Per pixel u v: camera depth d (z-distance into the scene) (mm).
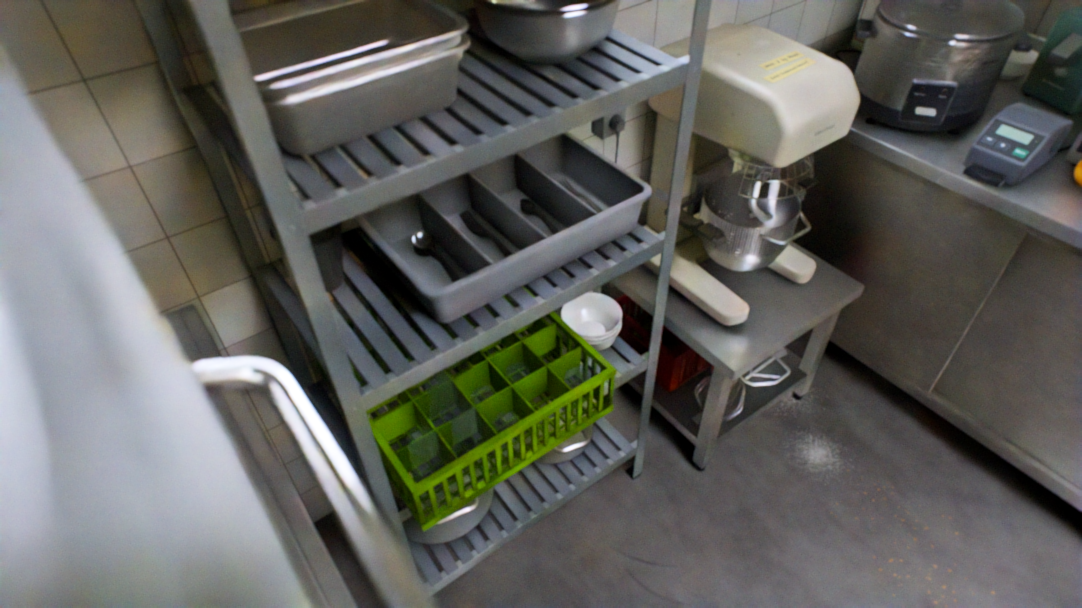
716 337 1786
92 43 1038
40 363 90
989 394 1952
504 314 1279
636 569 1882
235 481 347
